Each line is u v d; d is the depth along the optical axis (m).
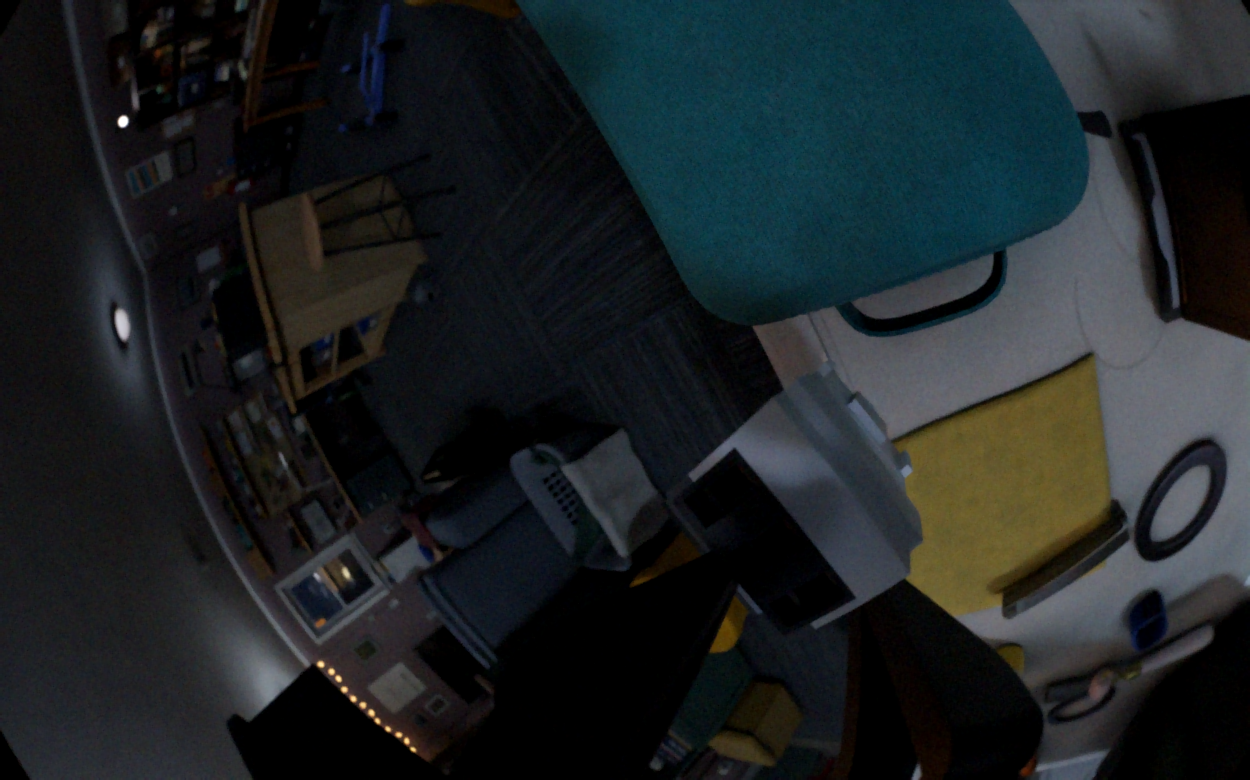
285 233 1.260
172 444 2.063
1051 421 0.110
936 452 0.156
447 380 2.146
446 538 1.398
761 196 0.100
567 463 1.267
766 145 0.092
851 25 0.060
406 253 1.675
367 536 3.632
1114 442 0.084
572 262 1.244
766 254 0.108
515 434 1.919
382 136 1.616
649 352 1.222
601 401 1.443
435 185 1.499
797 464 0.071
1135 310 0.062
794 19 0.068
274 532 2.887
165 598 0.830
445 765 2.536
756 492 0.076
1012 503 0.134
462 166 1.350
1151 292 0.052
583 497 1.275
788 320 0.181
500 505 1.491
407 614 3.605
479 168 1.302
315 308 1.368
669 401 1.259
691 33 0.084
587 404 1.496
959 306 0.107
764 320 0.125
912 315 0.126
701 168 0.106
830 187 0.088
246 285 1.076
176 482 1.838
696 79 0.092
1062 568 0.106
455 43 1.083
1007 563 0.142
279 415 3.288
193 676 0.650
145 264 1.917
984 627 0.161
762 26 0.073
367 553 3.565
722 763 1.860
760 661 1.625
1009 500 0.135
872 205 0.084
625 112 0.110
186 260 2.525
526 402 1.736
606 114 0.115
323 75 1.861
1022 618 0.139
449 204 1.492
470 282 1.619
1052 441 0.111
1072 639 0.106
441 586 1.242
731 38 0.080
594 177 1.058
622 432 1.405
